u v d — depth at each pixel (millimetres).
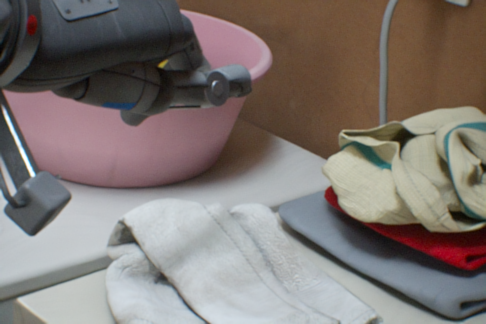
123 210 1219
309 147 1505
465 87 1307
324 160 1397
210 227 966
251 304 943
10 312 1079
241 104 1310
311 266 975
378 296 1023
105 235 1162
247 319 924
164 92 612
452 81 1318
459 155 1030
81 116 1205
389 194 1033
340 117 1455
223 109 1263
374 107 1411
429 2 1317
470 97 1305
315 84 1474
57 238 1146
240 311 932
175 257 970
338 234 1090
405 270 1035
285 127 1529
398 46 1364
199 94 637
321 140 1487
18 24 509
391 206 1027
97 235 1161
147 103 605
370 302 1012
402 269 1038
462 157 1028
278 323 923
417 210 1011
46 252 1117
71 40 548
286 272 973
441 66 1325
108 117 1202
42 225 472
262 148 1414
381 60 1254
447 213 1013
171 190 1277
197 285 956
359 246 1079
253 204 996
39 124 1237
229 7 1557
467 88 1305
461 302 1006
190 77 630
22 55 515
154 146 1237
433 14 1317
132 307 915
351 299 961
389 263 1052
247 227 979
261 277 971
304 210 1123
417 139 1095
